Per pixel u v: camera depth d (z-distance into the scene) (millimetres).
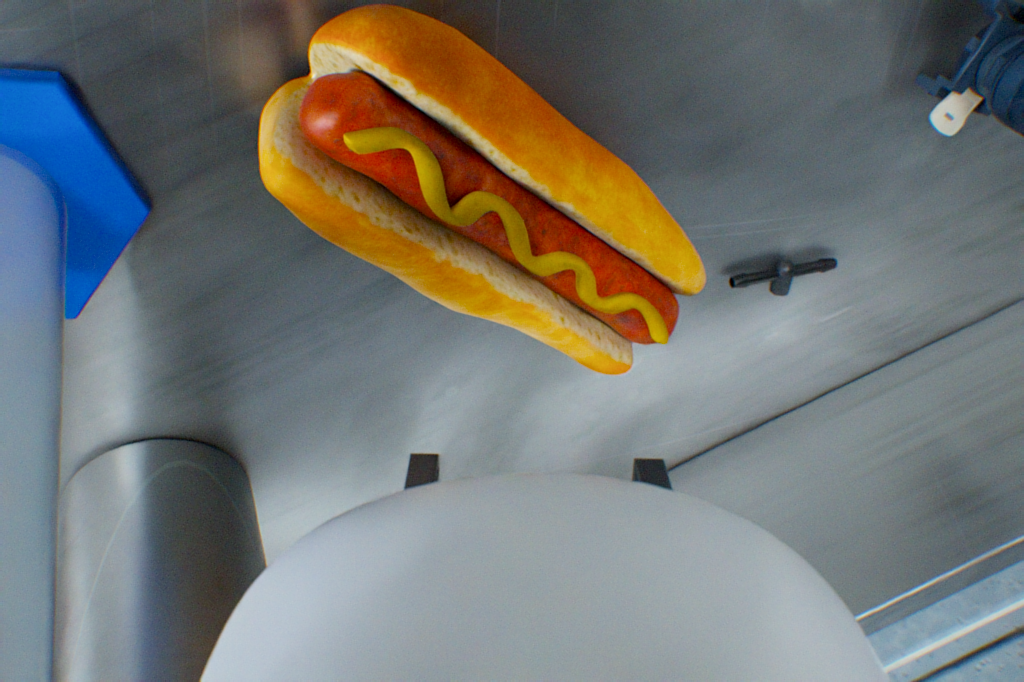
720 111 310
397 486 376
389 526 95
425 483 126
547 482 99
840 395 427
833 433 415
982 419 399
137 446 314
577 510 93
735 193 335
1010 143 365
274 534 371
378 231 240
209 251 282
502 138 239
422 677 73
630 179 279
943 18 316
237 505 315
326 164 232
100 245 261
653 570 86
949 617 372
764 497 404
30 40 229
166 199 267
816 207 353
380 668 75
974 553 362
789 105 318
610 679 72
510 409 369
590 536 89
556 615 79
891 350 427
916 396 415
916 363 427
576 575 84
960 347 426
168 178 263
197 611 268
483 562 86
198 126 256
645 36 283
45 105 233
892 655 369
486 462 385
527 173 247
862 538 379
